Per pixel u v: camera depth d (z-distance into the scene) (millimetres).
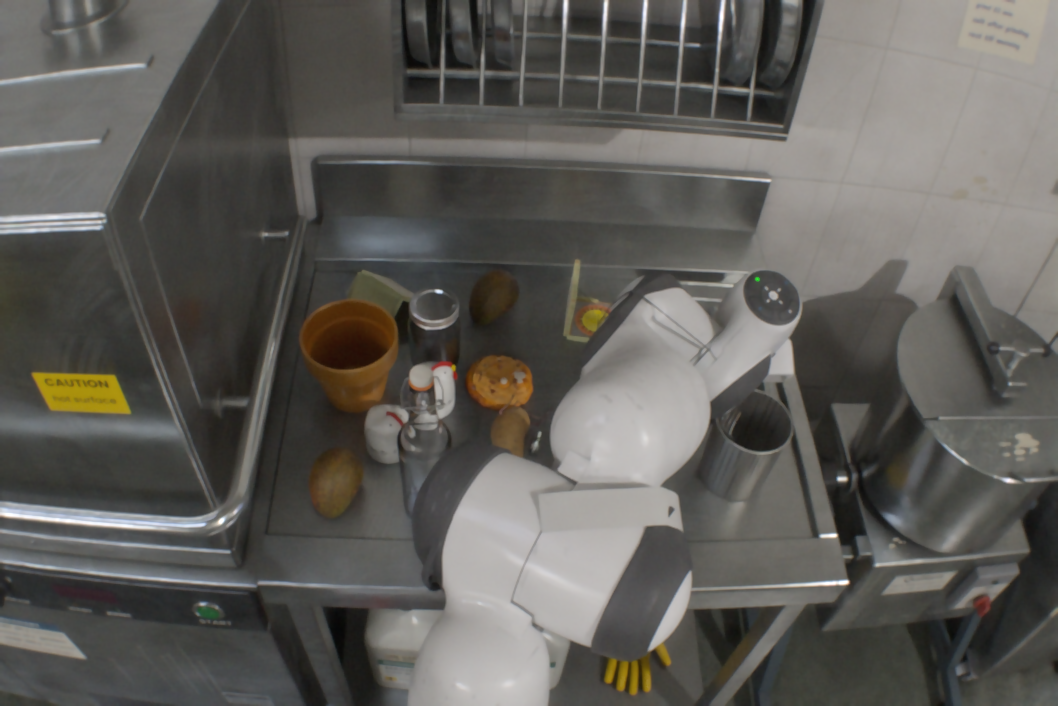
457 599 611
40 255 666
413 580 1094
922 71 1310
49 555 1084
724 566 1128
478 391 1303
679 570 580
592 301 1460
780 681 1896
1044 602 1529
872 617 1615
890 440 1414
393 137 1435
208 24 871
